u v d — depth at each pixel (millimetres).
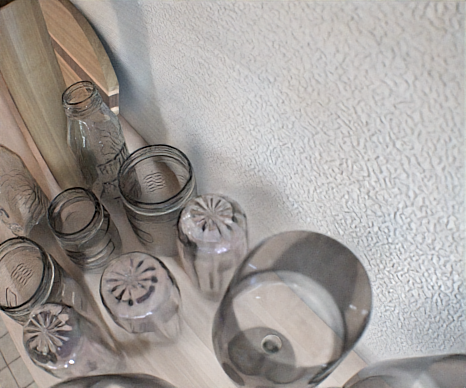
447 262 197
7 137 562
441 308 222
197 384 364
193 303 417
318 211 289
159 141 504
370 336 333
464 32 115
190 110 368
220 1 228
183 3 262
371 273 275
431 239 200
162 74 371
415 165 182
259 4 203
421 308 242
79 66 494
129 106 525
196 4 251
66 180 473
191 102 356
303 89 221
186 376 369
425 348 263
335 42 178
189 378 367
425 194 186
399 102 168
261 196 354
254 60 242
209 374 371
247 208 397
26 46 296
